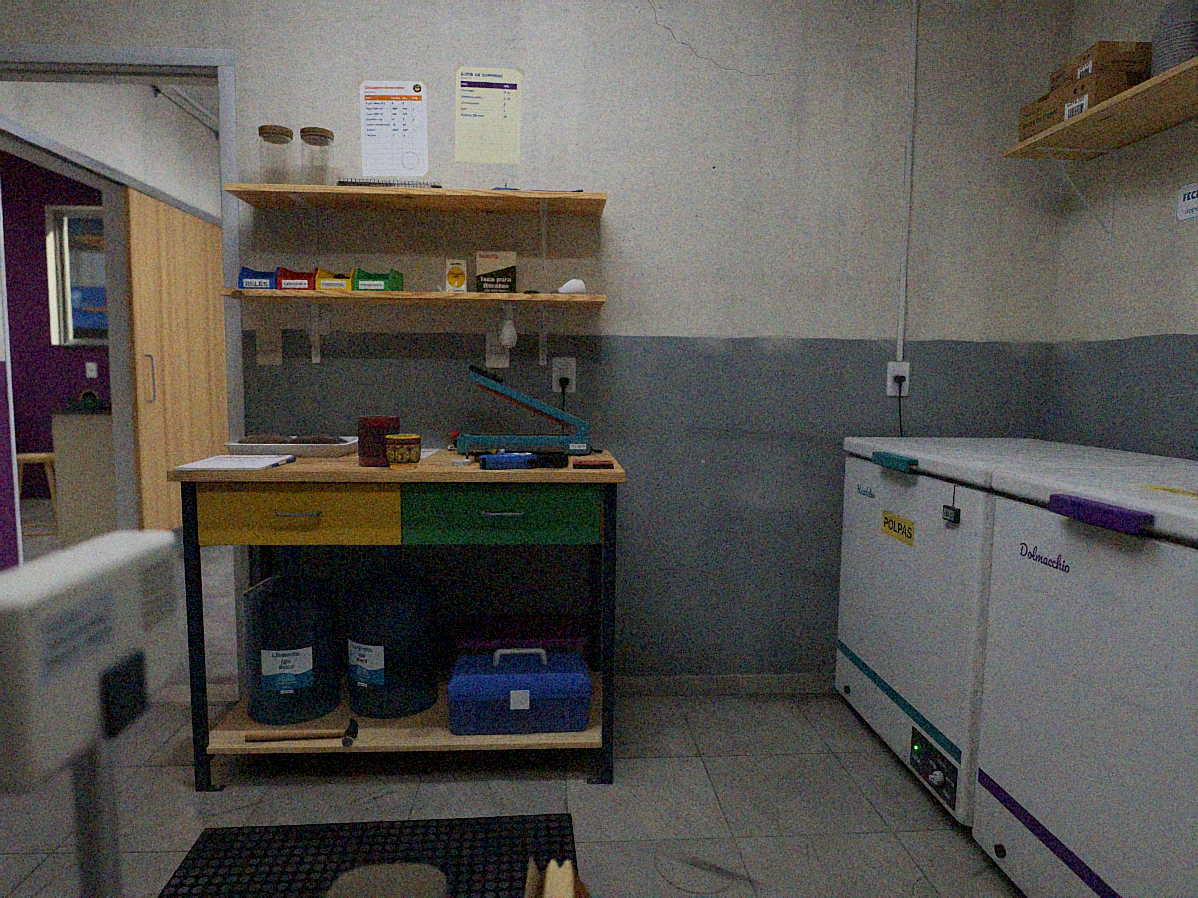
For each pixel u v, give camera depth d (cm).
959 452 204.6
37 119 328.2
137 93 409.1
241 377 246.4
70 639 60.5
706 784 209.6
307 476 192.7
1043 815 150.8
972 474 177.0
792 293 257.0
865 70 251.2
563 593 262.0
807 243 255.7
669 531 262.3
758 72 249.0
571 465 211.2
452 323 250.6
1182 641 117.8
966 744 179.8
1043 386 266.1
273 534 196.3
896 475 216.8
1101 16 240.6
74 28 233.9
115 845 69.3
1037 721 153.1
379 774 212.6
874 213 256.2
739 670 269.0
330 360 249.1
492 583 260.0
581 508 200.9
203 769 201.4
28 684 55.7
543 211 233.1
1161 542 122.6
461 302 236.5
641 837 184.9
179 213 447.2
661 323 255.1
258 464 198.6
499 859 175.0
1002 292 261.8
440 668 261.7
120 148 393.5
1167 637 120.7
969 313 261.7
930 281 259.7
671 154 249.8
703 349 256.8
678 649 266.7
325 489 196.0
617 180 249.5
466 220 247.6
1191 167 206.6
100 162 365.1
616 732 239.8
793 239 255.2
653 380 256.8
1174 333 212.6
